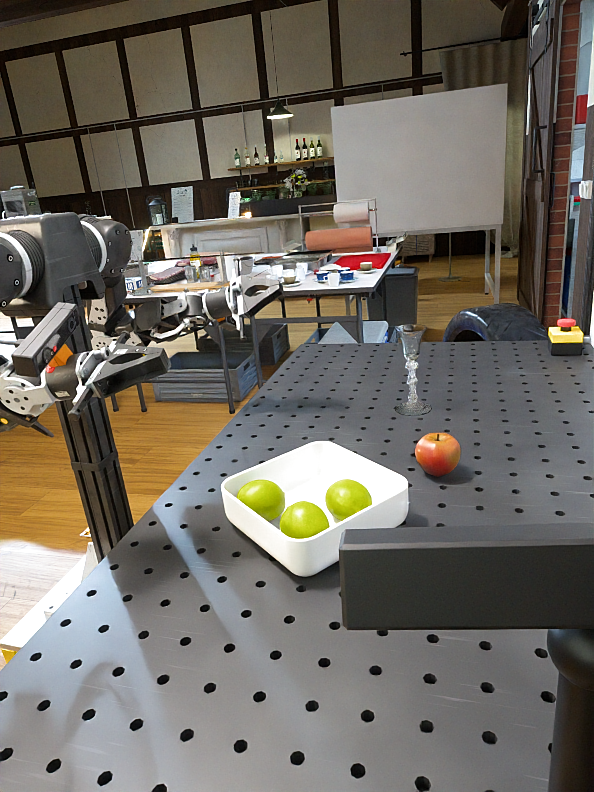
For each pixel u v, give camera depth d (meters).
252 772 0.461
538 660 0.536
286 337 4.383
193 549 0.757
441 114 4.221
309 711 0.522
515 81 7.121
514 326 2.226
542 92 3.569
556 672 0.522
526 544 0.175
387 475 0.777
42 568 2.065
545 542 0.175
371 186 4.524
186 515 0.839
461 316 2.447
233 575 0.698
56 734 0.511
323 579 0.675
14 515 2.445
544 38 3.364
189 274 3.349
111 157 9.162
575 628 0.173
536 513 0.758
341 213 3.724
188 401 3.576
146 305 1.138
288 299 6.410
